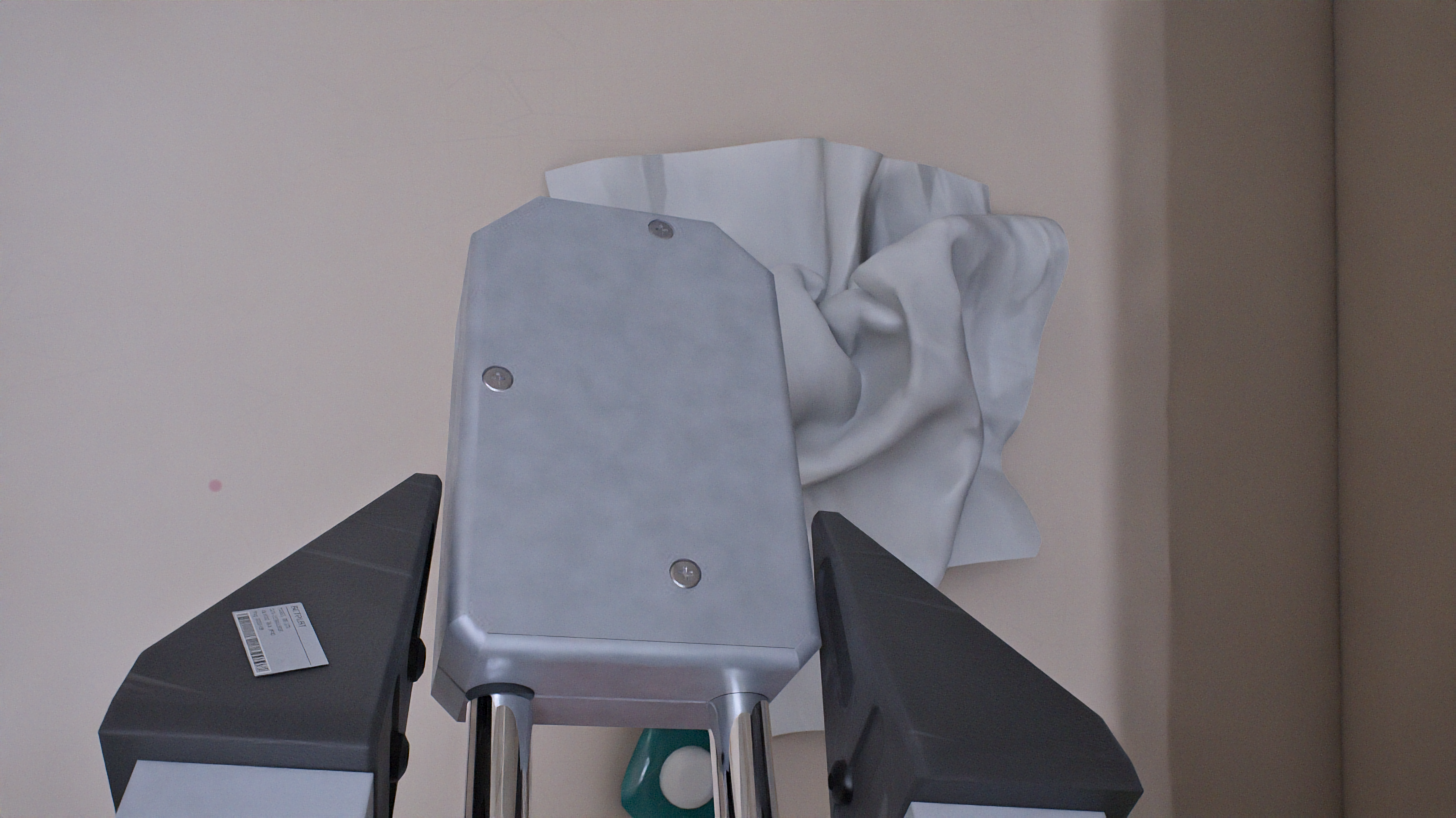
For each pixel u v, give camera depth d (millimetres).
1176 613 505
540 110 427
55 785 373
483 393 169
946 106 478
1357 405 524
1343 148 534
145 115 387
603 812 426
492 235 186
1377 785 510
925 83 476
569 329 180
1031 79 491
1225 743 511
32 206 376
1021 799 127
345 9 407
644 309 186
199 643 124
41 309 376
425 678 409
